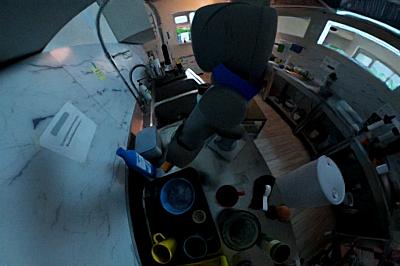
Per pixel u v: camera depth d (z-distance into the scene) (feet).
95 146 0.786
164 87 2.813
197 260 1.089
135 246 0.917
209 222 1.219
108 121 1.022
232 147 1.426
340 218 2.652
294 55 2.411
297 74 2.734
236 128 1.071
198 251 0.972
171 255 0.879
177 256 1.105
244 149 1.505
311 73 2.342
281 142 4.526
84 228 0.475
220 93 0.266
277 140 4.589
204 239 0.927
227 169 1.433
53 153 0.317
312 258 1.986
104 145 0.933
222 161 1.478
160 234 1.127
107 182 0.898
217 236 1.118
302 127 3.789
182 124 0.688
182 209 1.211
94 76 0.623
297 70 2.776
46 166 0.261
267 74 5.294
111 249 0.640
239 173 1.394
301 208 3.380
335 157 2.975
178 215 1.291
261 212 1.191
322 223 2.900
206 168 1.473
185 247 0.912
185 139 0.680
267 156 4.365
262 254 1.008
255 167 1.394
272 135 4.719
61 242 0.254
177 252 1.132
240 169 1.411
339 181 1.396
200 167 1.489
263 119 3.375
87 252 0.408
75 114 0.491
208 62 0.185
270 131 4.817
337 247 1.747
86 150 0.658
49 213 0.239
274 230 1.086
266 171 1.354
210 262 0.983
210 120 0.410
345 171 2.727
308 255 2.588
